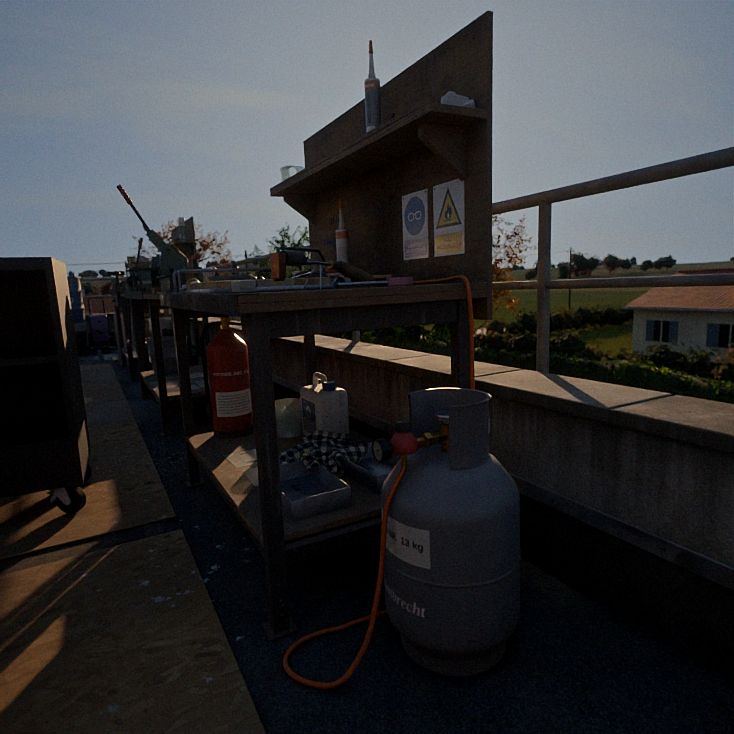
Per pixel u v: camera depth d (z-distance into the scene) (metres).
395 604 1.104
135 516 1.898
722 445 1.001
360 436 2.035
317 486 1.544
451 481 1.025
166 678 1.104
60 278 1.973
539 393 1.394
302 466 1.625
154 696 1.058
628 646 1.152
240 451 1.916
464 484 1.022
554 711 0.991
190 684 1.084
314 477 1.617
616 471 1.227
